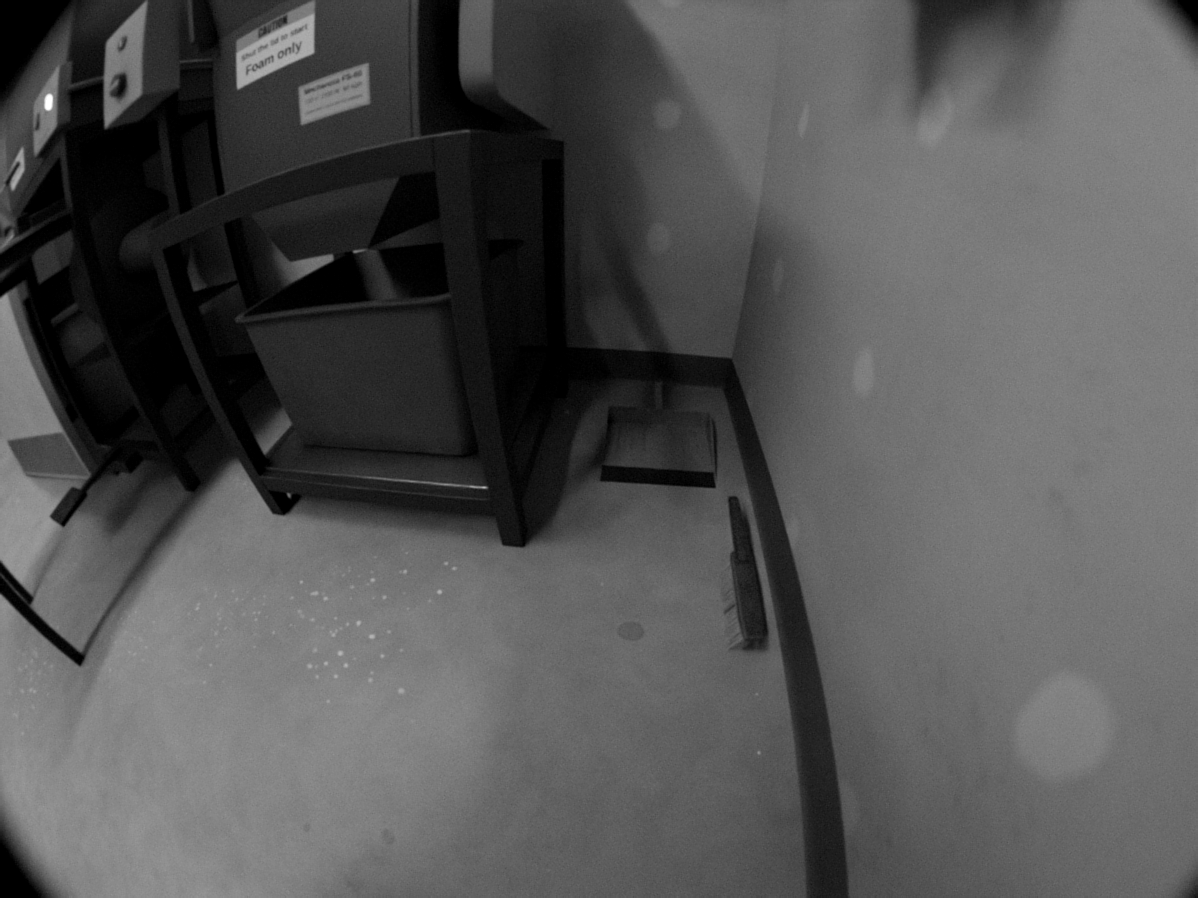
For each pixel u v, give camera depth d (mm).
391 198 456
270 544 683
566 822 405
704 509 827
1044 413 188
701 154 777
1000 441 231
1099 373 140
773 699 538
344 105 345
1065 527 166
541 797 428
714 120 720
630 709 529
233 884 216
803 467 611
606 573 705
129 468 646
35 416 504
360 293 862
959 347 274
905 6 203
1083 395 154
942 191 262
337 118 356
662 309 1043
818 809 378
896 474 369
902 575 342
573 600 661
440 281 853
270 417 1016
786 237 682
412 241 925
